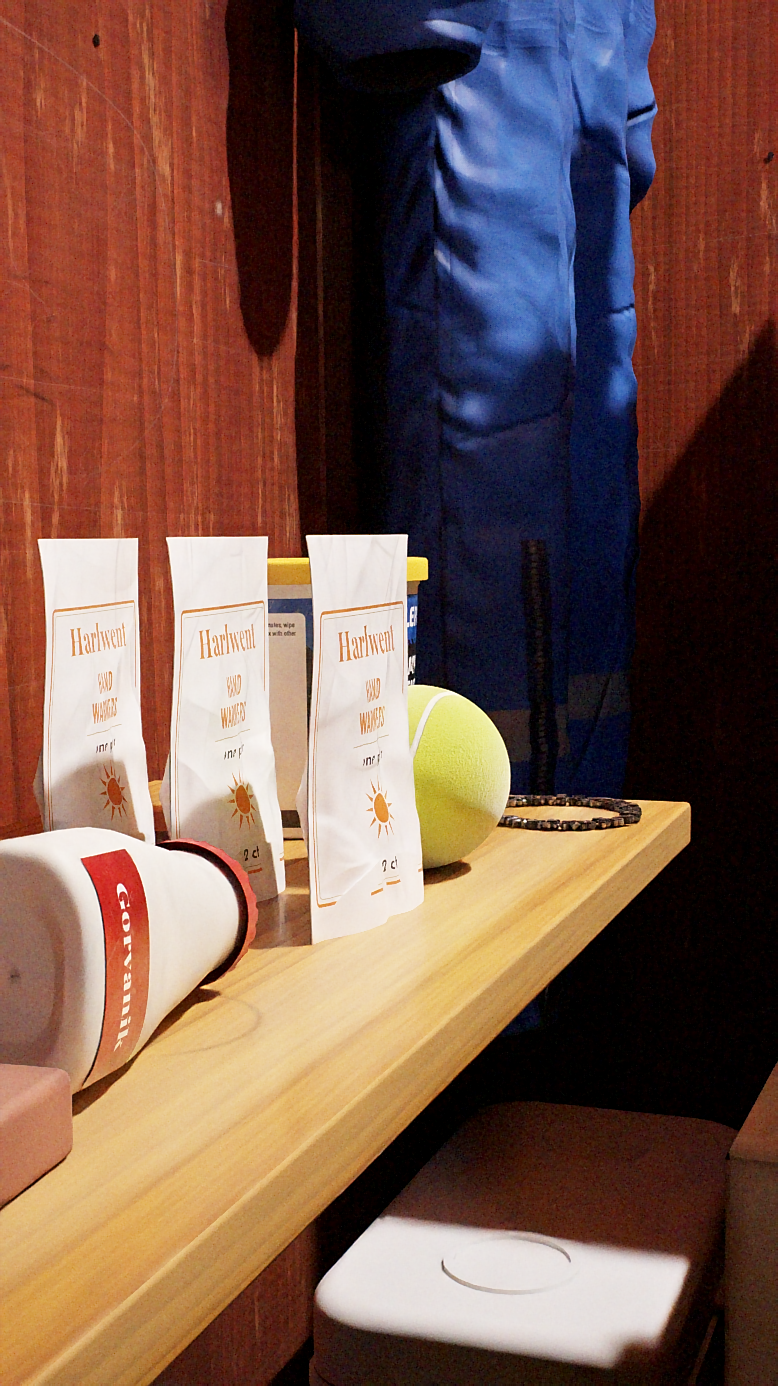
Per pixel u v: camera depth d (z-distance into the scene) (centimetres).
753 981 155.1
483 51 96.9
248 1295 96.1
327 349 104.5
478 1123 119.9
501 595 100.6
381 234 100.0
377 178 102.0
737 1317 44.3
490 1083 141.7
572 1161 112.1
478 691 101.3
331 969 46.4
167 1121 34.5
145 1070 37.8
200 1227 29.2
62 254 75.0
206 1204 30.1
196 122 87.1
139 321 81.8
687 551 153.4
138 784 59.0
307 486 102.0
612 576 124.3
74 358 76.1
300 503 101.0
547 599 101.5
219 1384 92.7
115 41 79.1
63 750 53.8
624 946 158.3
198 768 52.0
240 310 92.6
